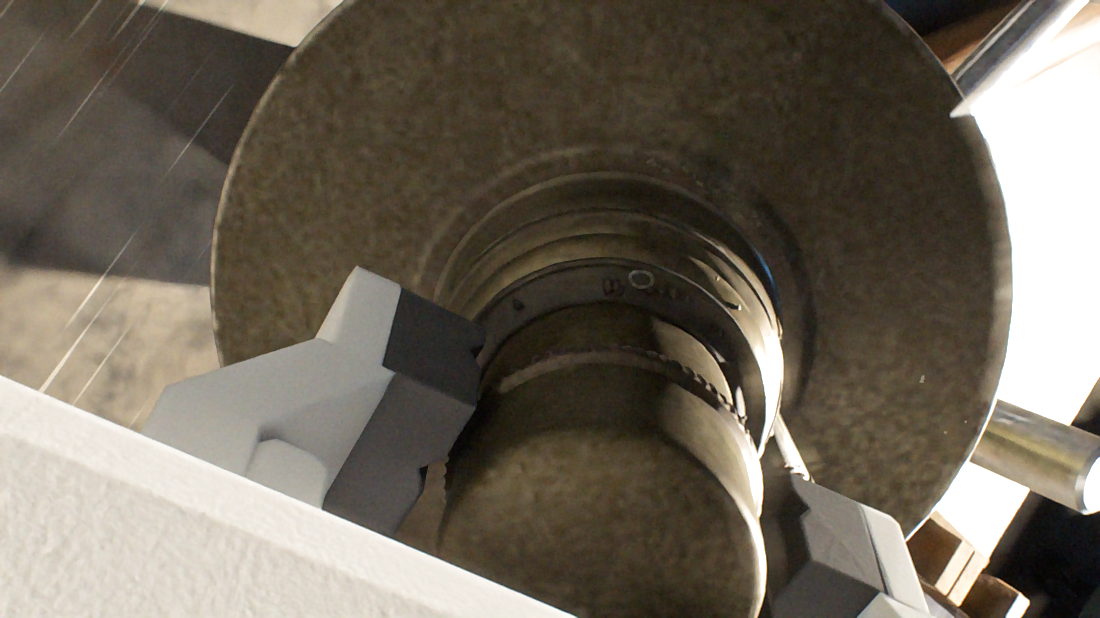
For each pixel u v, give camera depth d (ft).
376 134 0.513
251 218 0.535
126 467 0.238
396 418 0.372
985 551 2.040
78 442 0.238
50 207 1.045
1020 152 1.795
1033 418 0.646
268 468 0.295
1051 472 0.624
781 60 0.496
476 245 0.493
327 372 0.343
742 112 0.500
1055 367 2.007
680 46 0.495
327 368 0.345
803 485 0.434
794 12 0.493
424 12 0.499
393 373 0.361
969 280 0.528
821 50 0.496
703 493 0.341
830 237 0.515
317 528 0.253
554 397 0.362
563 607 0.348
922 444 0.555
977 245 0.523
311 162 0.523
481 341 0.402
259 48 1.110
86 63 1.030
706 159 0.502
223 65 1.096
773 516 0.434
